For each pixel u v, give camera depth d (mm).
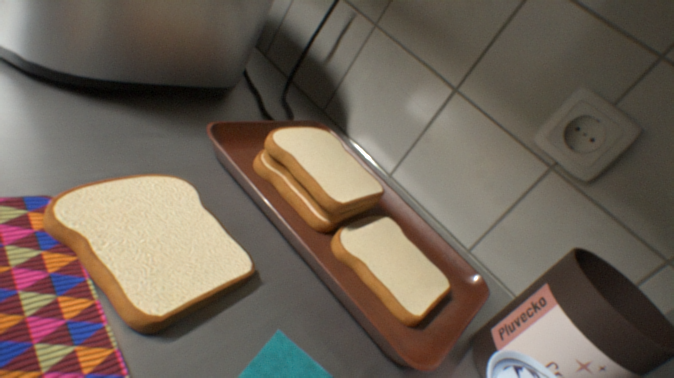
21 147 300
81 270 253
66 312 230
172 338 254
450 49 537
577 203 483
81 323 230
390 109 594
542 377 291
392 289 378
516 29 493
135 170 344
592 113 453
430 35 549
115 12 351
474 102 530
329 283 348
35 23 332
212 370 253
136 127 385
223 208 366
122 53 379
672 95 423
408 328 370
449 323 399
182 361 247
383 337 319
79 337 224
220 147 388
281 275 343
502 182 525
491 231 541
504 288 542
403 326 368
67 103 360
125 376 222
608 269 394
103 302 248
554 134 476
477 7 513
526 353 351
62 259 251
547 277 366
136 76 404
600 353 318
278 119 554
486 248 547
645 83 434
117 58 379
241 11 441
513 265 531
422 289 403
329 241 404
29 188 279
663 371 352
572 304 331
